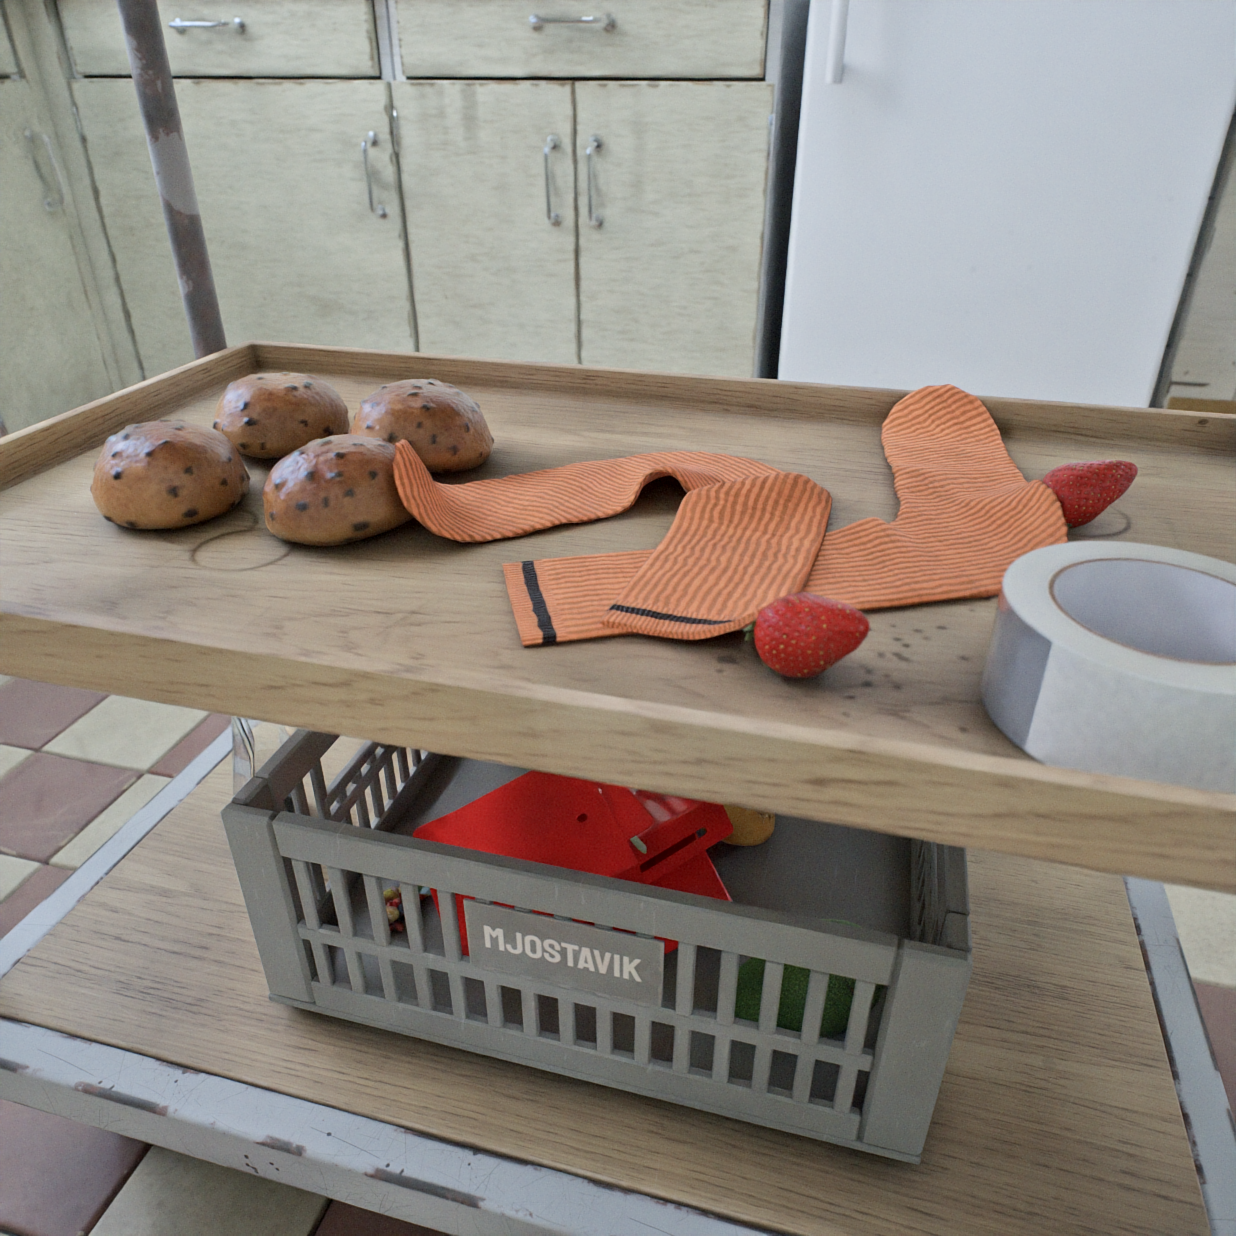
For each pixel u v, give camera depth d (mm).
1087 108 1248
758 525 504
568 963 508
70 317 1735
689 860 663
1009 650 353
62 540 510
